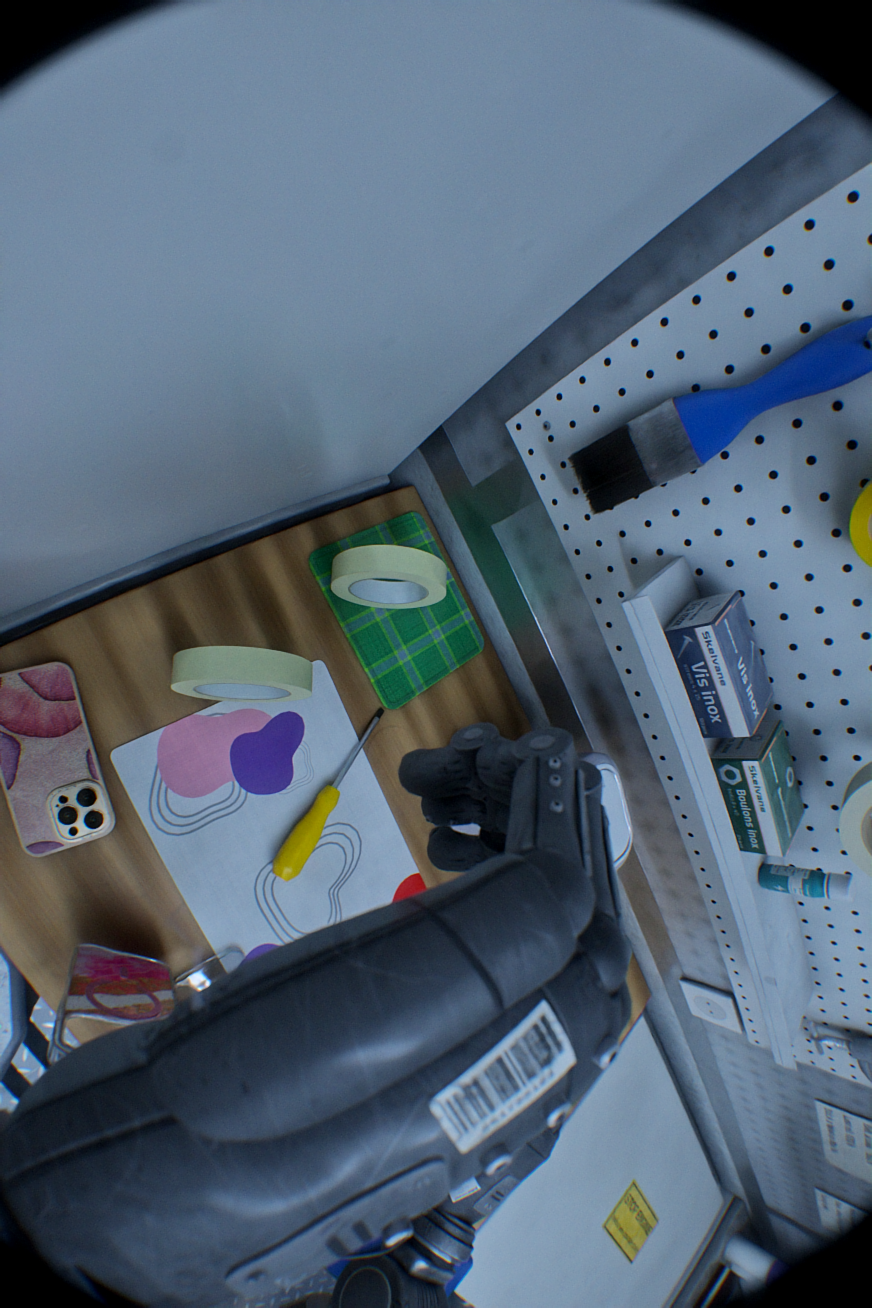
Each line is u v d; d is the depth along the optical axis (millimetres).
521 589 546
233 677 342
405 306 237
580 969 86
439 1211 311
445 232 189
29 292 120
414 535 576
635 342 314
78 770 363
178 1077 60
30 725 348
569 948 77
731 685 304
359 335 245
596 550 424
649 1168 695
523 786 111
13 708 342
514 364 417
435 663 569
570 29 106
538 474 431
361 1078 64
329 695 497
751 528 317
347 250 175
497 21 98
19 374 148
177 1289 50
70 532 288
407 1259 283
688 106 152
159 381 199
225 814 429
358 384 303
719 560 345
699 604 340
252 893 431
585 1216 604
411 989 69
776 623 333
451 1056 72
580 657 528
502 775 130
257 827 442
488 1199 317
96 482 250
